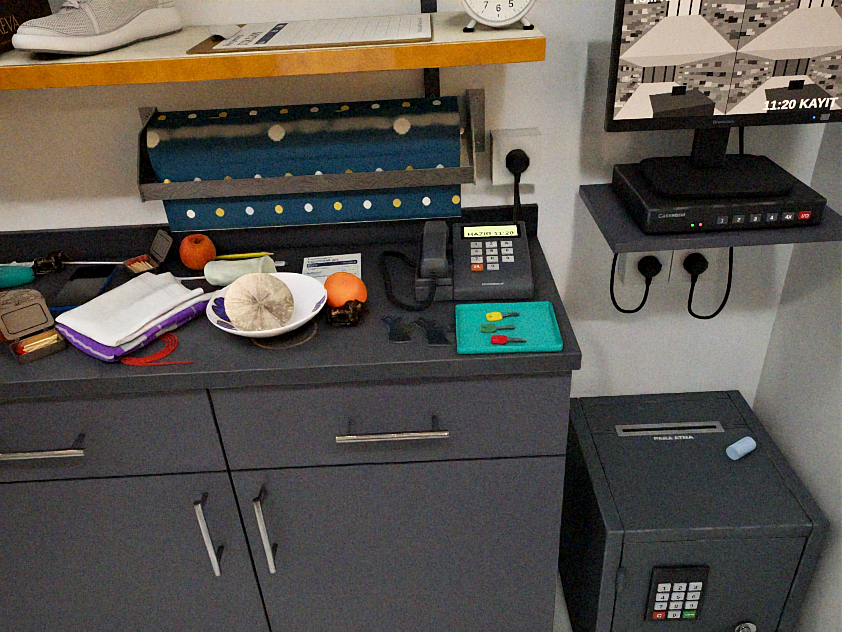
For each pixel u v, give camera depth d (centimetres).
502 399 103.0
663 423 142.2
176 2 110.6
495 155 119.0
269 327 101.3
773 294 139.6
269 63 86.8
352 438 101.2
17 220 129.9
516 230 120.2
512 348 96.5
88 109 119.3
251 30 100.9
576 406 148.6
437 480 111.6
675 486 127.3
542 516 116.1
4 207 128.5
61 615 128.2
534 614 129.6
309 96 118.3
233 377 97.8
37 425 104.8
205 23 112.3
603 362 148.0
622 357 147.4
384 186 110.6
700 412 144.8
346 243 130.8
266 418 104.5
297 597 126.5
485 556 121.2
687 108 104.1
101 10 93.0
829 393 124.6
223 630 131.2
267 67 87.1
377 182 110.3
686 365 148.6
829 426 125.2
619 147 123.5
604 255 134.7
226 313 100.2
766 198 102.7
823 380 126.2
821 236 102.8
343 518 115.9
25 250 131.1
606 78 117.3
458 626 131.3
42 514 114.6
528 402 103.4
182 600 126.5
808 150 124.2
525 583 125.0
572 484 148.0
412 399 102.9
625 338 144.8
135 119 120.2
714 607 130.1
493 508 115.0
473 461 109.5
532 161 119.6
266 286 103.6
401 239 130.5
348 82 117.2
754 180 105.9
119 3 95.5
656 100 103.7
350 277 106.0
